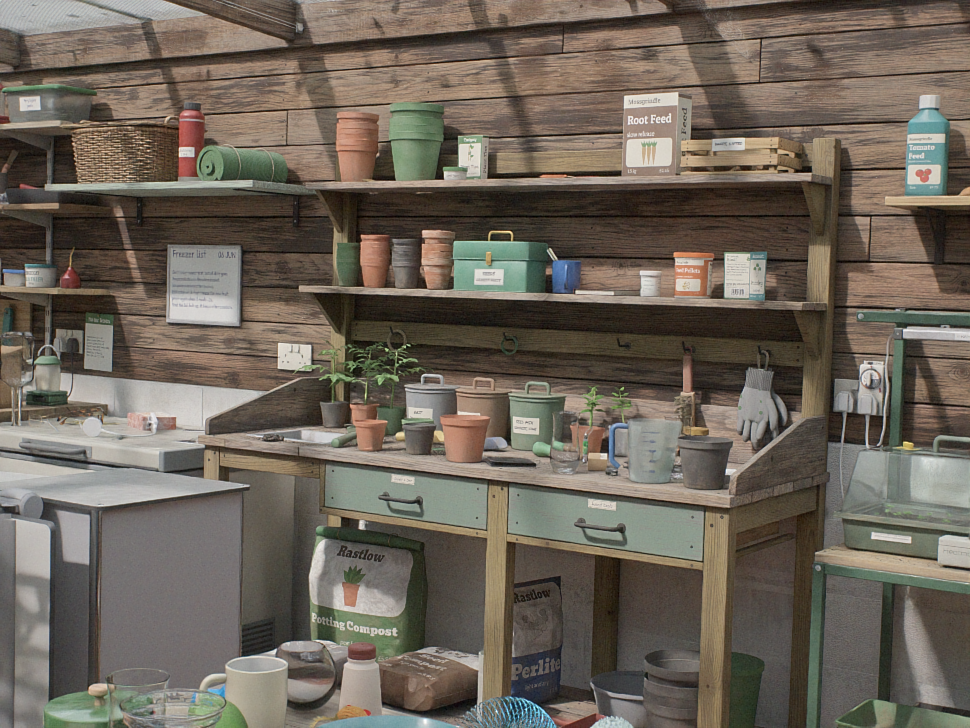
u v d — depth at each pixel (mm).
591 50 4124
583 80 4140
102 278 5316
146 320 5191
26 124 5148
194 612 3247
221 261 4961
